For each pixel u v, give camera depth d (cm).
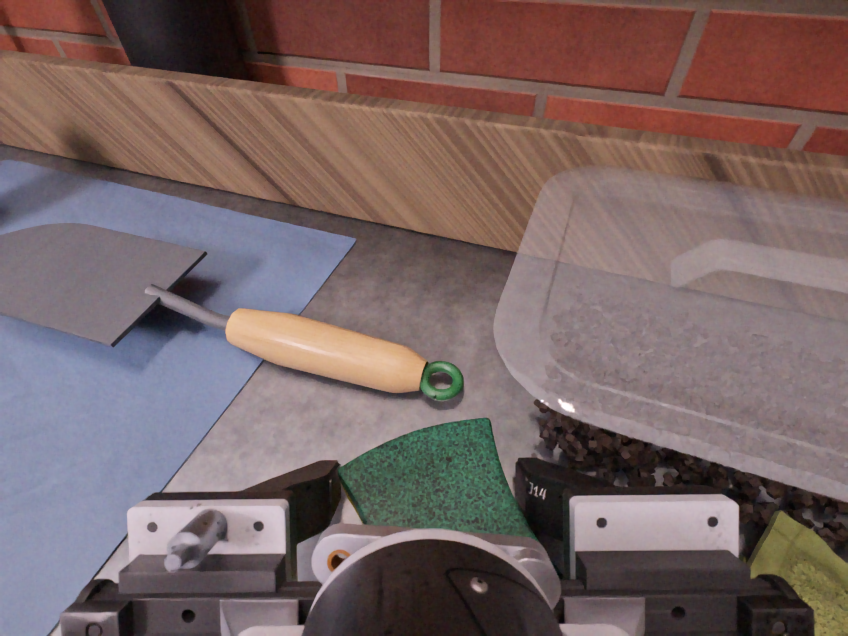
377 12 42.9
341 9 43.9
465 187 29.1
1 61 37.0
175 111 33.8
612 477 18.5
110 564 18.1
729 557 11.1
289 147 32.1
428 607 6.8
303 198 35.2
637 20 36.1
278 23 47.3
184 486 20.3
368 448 21.4
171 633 10.7
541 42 39.6
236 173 36.0
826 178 21.4
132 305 24.2
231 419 22.7
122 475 20.6
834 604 15.1
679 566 10.7
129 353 25.8
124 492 20.0
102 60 59.8
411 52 44.3
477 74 43.5
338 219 34.9
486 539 10.0
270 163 33.9
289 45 48.5
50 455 21.4
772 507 17.9
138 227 34.7
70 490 20.2
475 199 29.4
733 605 10.4
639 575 10.7
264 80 52.8
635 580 10.7
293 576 12.3
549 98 42.6
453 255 31.4
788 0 32.1
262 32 48.6
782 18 32.9
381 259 31.3
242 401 23.4
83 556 18.2
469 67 43.3
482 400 23.1
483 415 22.5
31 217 36.0
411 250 32.0
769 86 35.9
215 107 32.1
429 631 6.3
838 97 34.8
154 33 39.5
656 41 36.6
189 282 30.0
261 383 24.2
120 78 33.5
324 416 22.7
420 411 22.7
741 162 22.2
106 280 25.6
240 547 11.7
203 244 32.9
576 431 20.8
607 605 10.2
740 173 22.6
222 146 34.5
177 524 11.7
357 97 28.7
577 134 24.3
